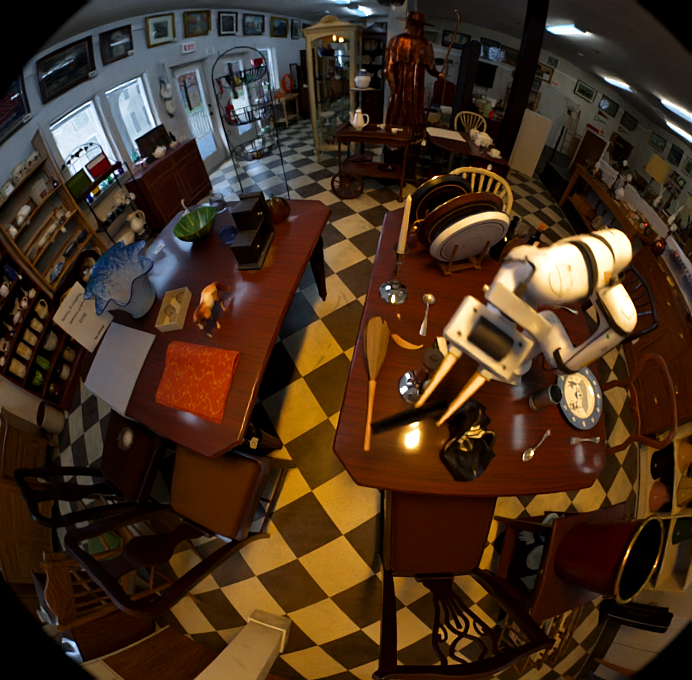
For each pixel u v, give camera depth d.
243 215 0.822
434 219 0.746
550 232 2.401
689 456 0.585
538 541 0.857
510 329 0.313
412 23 1.018
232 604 0.774
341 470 1.260
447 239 0.750
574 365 0.426
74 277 0.694
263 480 0.852
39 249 0.830
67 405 1.212
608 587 0.207
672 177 2.200
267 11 1.709
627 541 0.264
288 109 4.506
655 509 0.722
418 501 0.787
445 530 0.724
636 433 0.655
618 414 1.327
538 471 0.577
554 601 0.392
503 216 0.683
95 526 0.317
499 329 0.312
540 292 0.252
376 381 0.725
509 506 1.118
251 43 2.147
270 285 0.896
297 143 3.528
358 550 1.035
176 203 2.256
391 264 0.949
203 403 0.668
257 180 2.804
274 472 1.238
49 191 0.716
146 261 0.721
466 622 0.345
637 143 3.074
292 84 3.472
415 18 0.950
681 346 0.884
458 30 2.840
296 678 0.469
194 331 0.799
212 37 1.390
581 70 2.285
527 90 1.513
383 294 0.859
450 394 0.706
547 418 0.656
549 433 0.630
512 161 3.193
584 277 0.231
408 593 0.889
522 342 0.309
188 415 0.652
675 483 0.598
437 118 3.524
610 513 0.542
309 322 1.711
